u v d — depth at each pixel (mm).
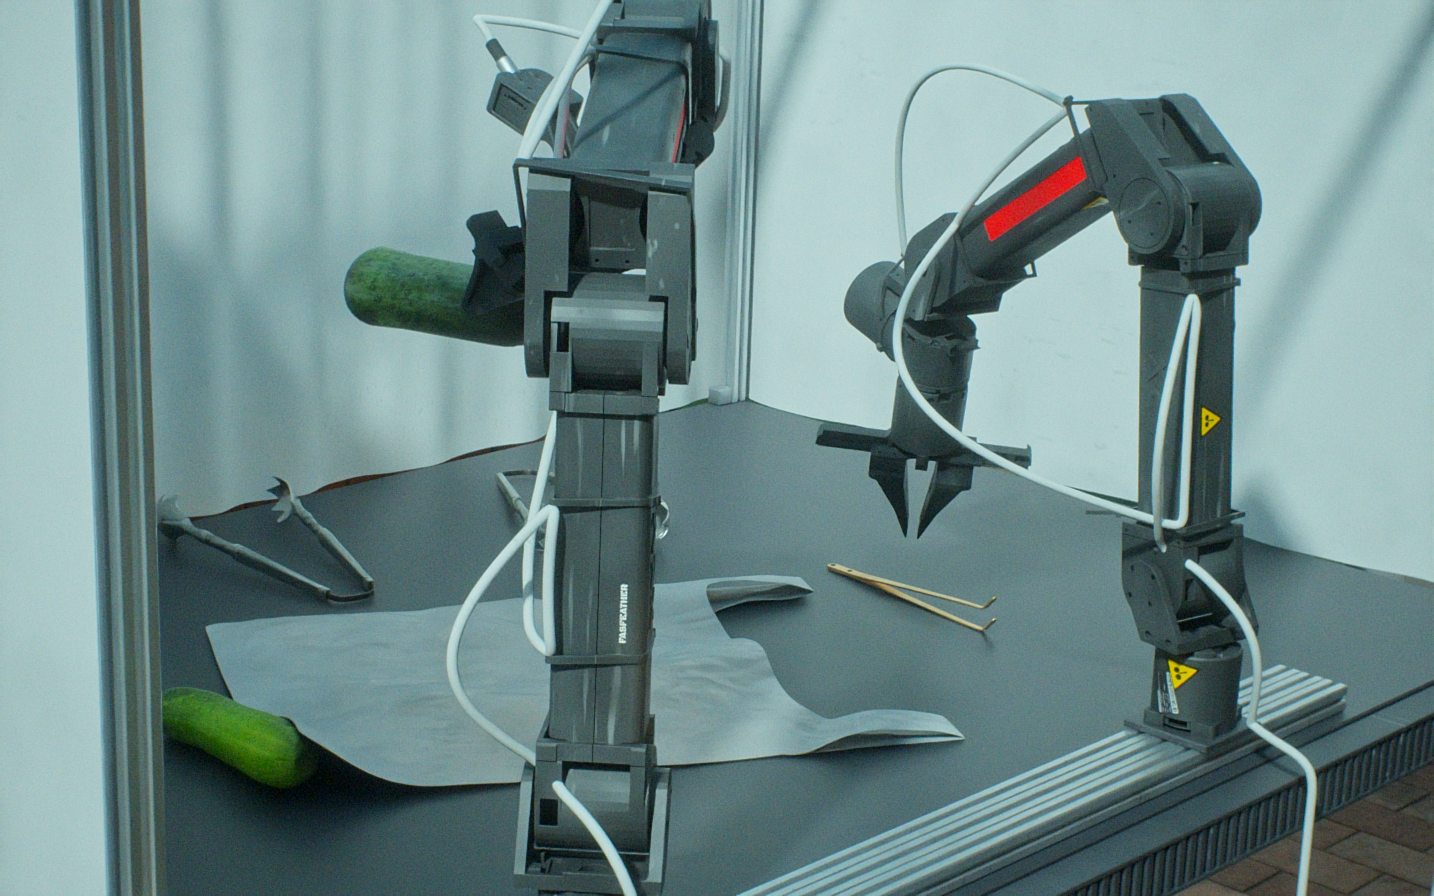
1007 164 1832
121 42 1028
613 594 1356
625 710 1370
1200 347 1751
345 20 2298
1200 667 1781
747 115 2657
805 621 2076
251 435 2325
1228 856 1758
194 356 2255
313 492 2563
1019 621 2093
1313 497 2279
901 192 1994
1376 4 2155
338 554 2162
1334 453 2259
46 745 1113
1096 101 1759
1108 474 2447
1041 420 2484
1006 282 1944
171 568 2153
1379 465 2235
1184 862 1721
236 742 1716
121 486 1069
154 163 2191
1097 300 2417
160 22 2164
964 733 1855
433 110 2386
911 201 2553
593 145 1347
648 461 1341
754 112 2664
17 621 1108
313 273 2328
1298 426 2275
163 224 2211
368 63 2327
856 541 2286
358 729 1809
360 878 1591
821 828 1686
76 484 1064
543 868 1398
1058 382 2462
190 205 2218
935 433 2015
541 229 1312
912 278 1843
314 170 2306
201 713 1757
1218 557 1793
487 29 1639
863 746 1821
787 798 1731
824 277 2649
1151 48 2329
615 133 1360
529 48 2455
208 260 2240
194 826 1658
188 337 2248
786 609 2103
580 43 1326
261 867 1602
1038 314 2464
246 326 2296
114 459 1065
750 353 2750
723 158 2692
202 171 2216
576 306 1322
